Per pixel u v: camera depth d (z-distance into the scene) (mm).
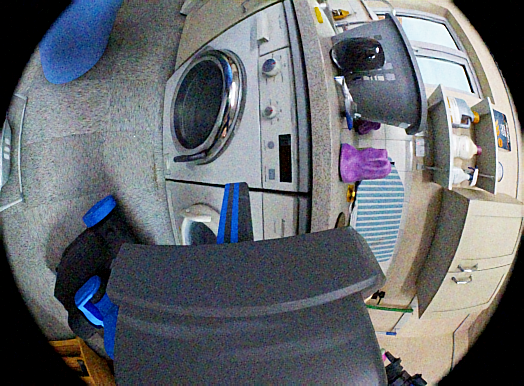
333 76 312
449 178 341
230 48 432
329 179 290
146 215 787
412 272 600
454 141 333
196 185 639
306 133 345
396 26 183
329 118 270
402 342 503
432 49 357
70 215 410
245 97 438
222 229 72
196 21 545
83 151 464
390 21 194
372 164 295
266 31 329
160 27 601
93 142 505
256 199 458
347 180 333
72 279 285
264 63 344
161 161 848
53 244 289
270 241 52
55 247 297
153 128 779
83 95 389
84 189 485
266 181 424
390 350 494
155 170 823
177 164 725
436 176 471
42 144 233
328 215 300
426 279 453
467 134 326
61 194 367
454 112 295
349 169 322
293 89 340
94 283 318
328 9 492
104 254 461
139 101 676
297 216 389
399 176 611
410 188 604
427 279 442
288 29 314
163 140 817
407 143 583
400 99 284
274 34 329
